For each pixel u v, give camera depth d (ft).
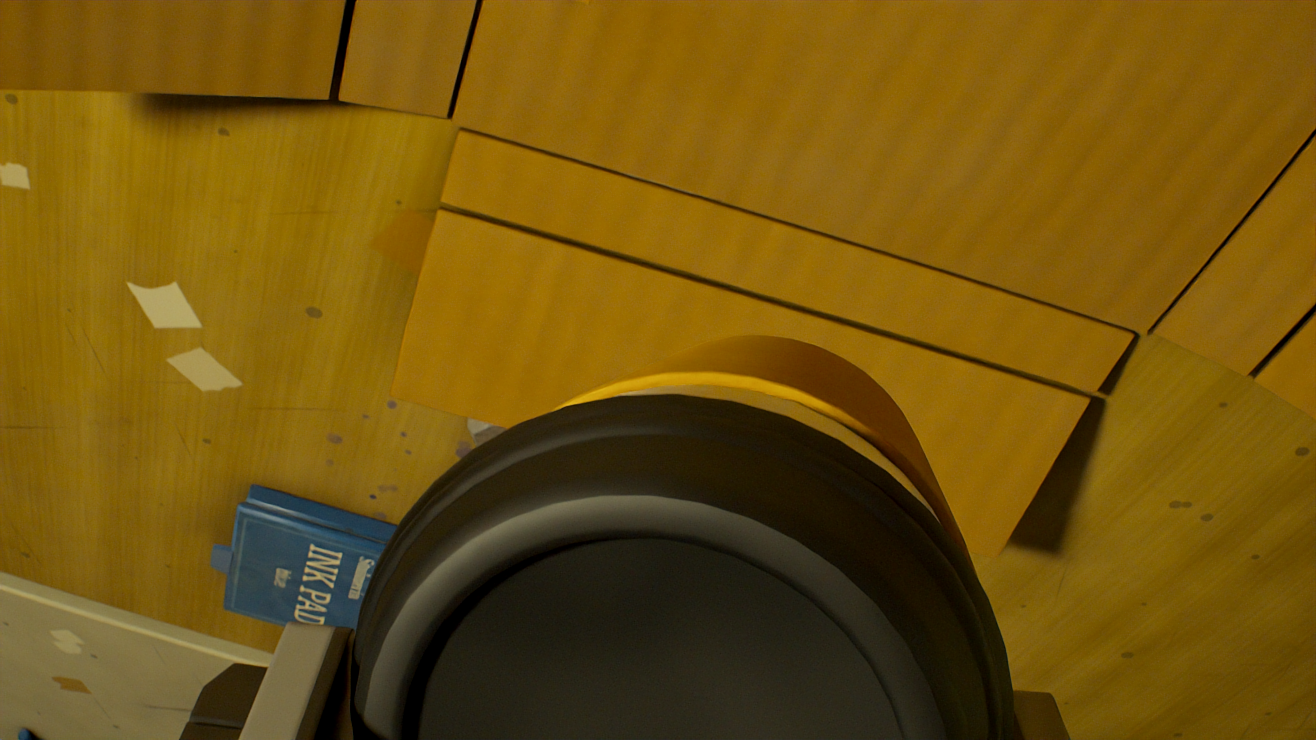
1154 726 2.526
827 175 1.585
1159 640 2.286
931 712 0.421
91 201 1.784
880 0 1.393
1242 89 1.405
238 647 2.802
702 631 0.440
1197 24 1.353
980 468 1.860
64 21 1.394
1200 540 2.052
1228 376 1.765
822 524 0.426
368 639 0.464
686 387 0.525
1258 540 2.034
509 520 0.439
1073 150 1.506
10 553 2.585
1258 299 1.620
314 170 1.694
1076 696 2.466
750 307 1.737
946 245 1.644
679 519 0.428
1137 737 2.567
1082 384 1.777
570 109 1.559
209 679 2.883
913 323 1.735
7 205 1.809
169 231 1.812
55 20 1.391
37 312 1.984
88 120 1.670
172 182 1.739
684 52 1.478
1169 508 1.999
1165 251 1.600
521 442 0.465
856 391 0.607
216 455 2.210
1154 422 1.856
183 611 2.654
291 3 1.437
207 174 1.721
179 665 2.852
